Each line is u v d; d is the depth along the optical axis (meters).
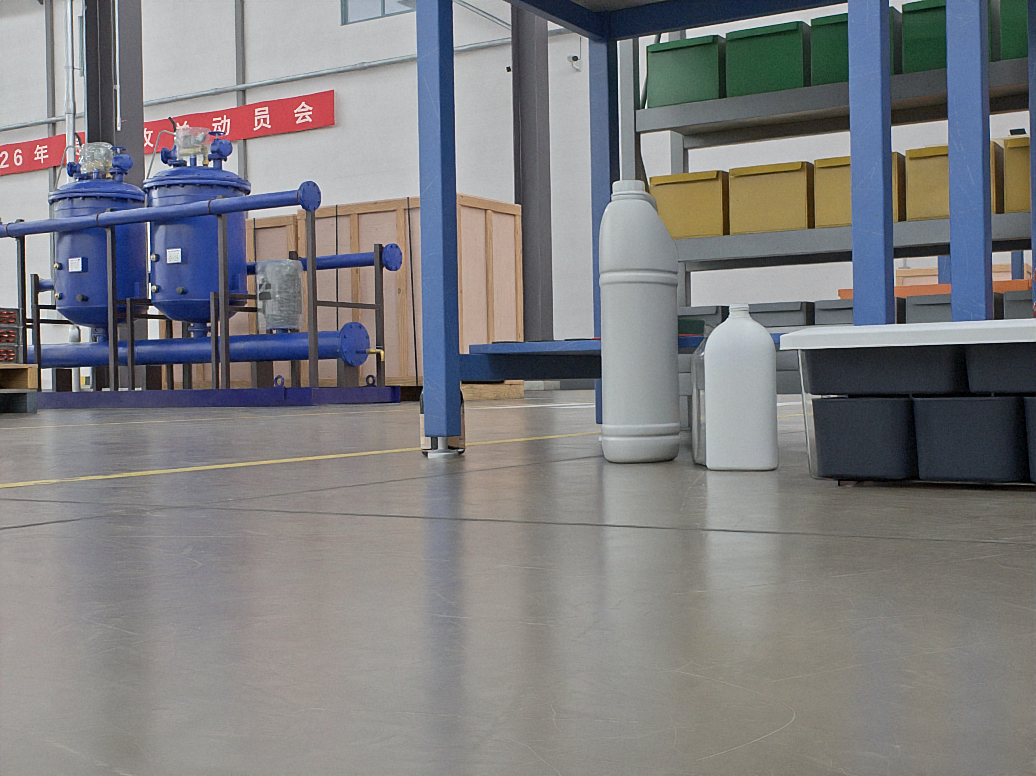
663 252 1.729
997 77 2.256
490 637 0.557
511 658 0.513
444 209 1.920
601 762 0.371
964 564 0.744
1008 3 2.266
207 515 1.118
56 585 0.730
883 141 1.591
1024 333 1.159
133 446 2.526
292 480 1.519
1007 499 1.124
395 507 1.158
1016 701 0.431
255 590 0.698
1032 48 2.001
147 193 8.353
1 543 0.939
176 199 8.058
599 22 2.358
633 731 0.403
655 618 0.594
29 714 0.439
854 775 0.354
